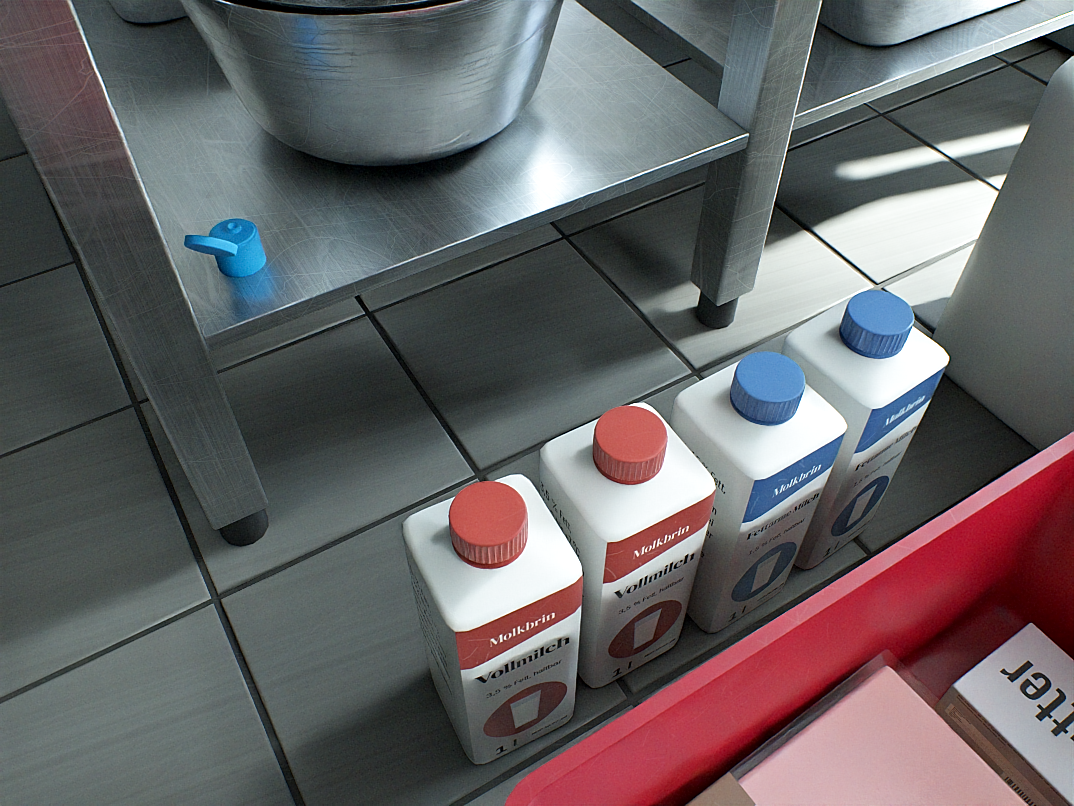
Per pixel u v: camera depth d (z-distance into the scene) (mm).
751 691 456
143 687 591
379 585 638
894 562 454
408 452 713
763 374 488
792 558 596
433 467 704
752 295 827
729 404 502
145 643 611
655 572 504
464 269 851
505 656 461
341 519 673
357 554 654
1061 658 559
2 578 643
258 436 724
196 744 567
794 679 485
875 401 511
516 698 506
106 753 564
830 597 441
